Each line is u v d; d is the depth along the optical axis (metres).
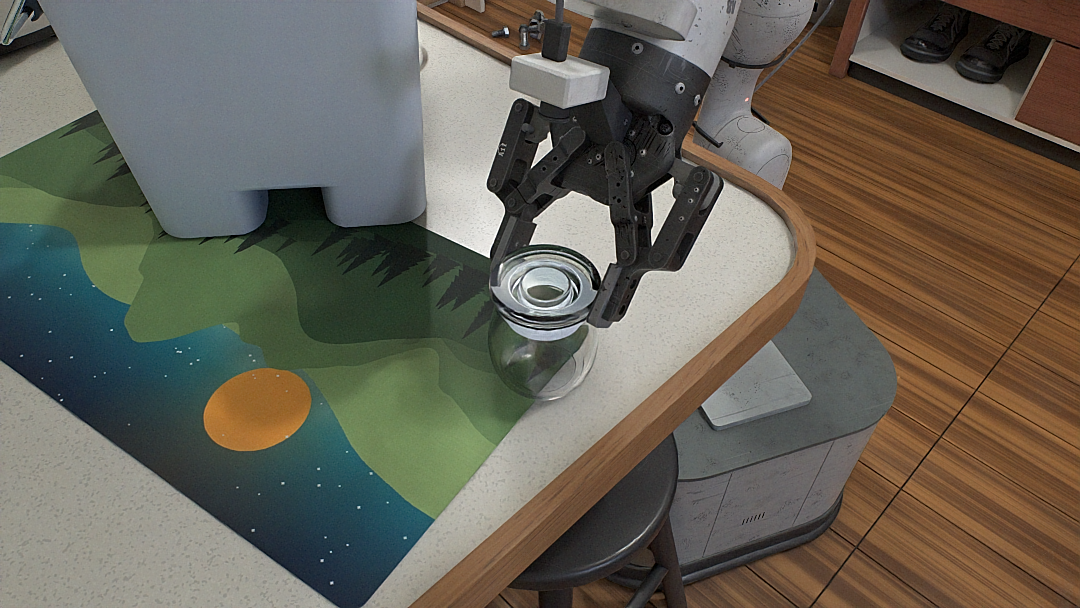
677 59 0.419
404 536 0.436
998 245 1.777
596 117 0.426
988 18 2.416
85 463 0.465
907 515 1.290
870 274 1.699
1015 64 2.216
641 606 1.007
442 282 0.578
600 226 0.630
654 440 0.509
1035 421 1.431
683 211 0.426
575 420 0.496
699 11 0.415
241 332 0.539
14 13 0.427
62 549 0.427
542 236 0.620
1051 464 1.367
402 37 0.512
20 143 0.691
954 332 1.583
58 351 0.523
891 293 1.658
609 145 0.442
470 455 0.474
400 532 0.437
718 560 1.185
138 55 0.491
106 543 0.430
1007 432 1.413
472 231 0.622
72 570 0.419
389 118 0.549
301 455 0.471
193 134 0.537
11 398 0.497
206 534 0.435
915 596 1.194
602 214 0.641
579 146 0.451
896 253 1.749
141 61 0.494
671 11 0.371
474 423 0.491
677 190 0.428
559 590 0.772
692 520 1.064
